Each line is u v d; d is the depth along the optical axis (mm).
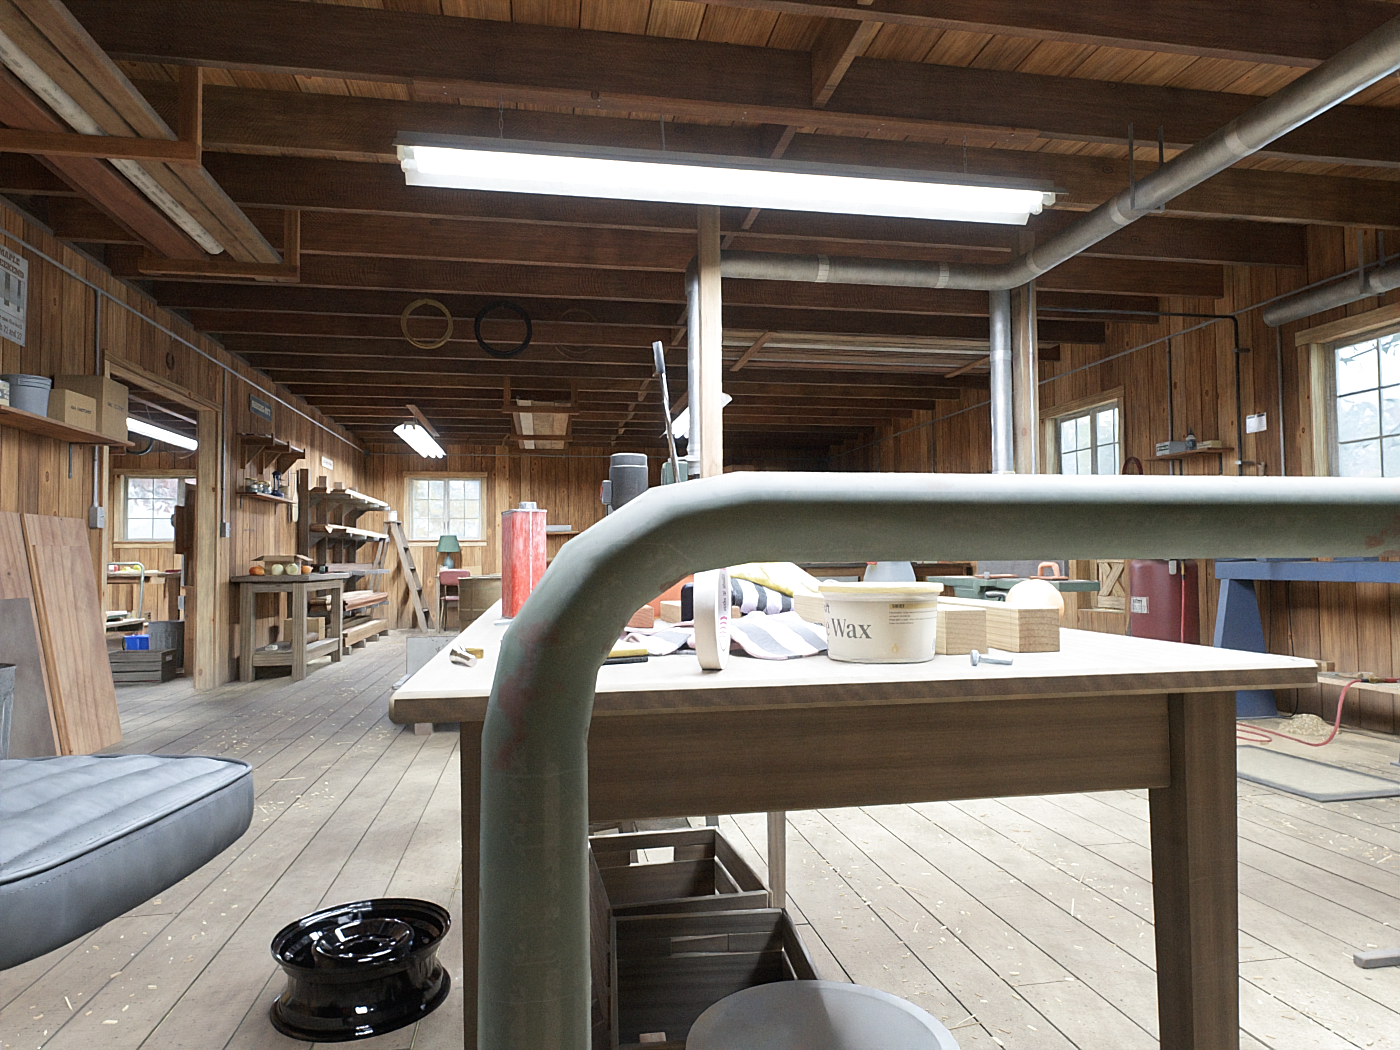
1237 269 5574
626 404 9869
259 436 7255
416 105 3619
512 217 4277
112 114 2722
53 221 4466
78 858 614
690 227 4434
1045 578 3526
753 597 1441
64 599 4368
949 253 5345
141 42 2873
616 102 3157
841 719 774
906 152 4001
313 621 8023
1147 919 2265
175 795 741
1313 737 4487
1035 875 2586
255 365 7470
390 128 3597
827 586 818
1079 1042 1694
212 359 6560
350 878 2610
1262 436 5383
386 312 5916
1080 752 814
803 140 3915
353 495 9304
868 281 4243
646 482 3170
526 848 248
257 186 4072
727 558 287
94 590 4673
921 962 2044
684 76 3197
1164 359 6230
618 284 5590
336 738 4699
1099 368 6957
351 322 6457
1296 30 2954
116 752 4394
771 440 12683
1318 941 2127
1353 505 324
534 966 241
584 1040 246
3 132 2802
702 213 3932
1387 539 329
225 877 2627
